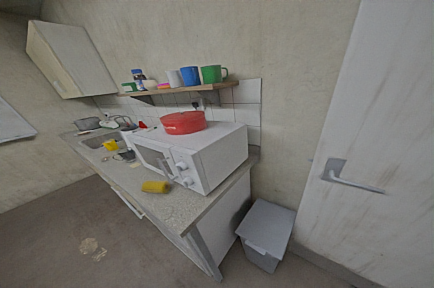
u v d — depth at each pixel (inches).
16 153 63.83
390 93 12.66
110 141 44.85
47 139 69.95
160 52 32.55
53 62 45.26
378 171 16.51
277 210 33.65
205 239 27.41
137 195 23.86
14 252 47.07
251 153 32.90
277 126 26.42
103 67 50.34
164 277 36.48
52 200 69.63
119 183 27.60
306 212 26.83
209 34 24.12
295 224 30.73
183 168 18.33
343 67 13.42
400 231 18.90
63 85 54.54
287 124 25.14
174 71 26.52
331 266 31.76
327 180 20.65
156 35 30.52
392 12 10.43
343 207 21.76
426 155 13.55
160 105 44.22
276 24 18.58
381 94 13.01
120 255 42.59
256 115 27.28
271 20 18.64
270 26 19.03
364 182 18.04
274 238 27.95
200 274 36.25
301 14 16.83
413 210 16.70
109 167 34.10
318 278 33.14
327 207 23.45
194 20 24.24
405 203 16.77
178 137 22.74
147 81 32.62
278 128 26.53
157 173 29.41
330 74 18.31
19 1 49.49
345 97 14.53
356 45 12.24
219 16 21.78
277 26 18.63
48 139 70.21
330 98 19.68
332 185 20.76
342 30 15.75
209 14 22.41
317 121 22.18
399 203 17.12
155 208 20.84
